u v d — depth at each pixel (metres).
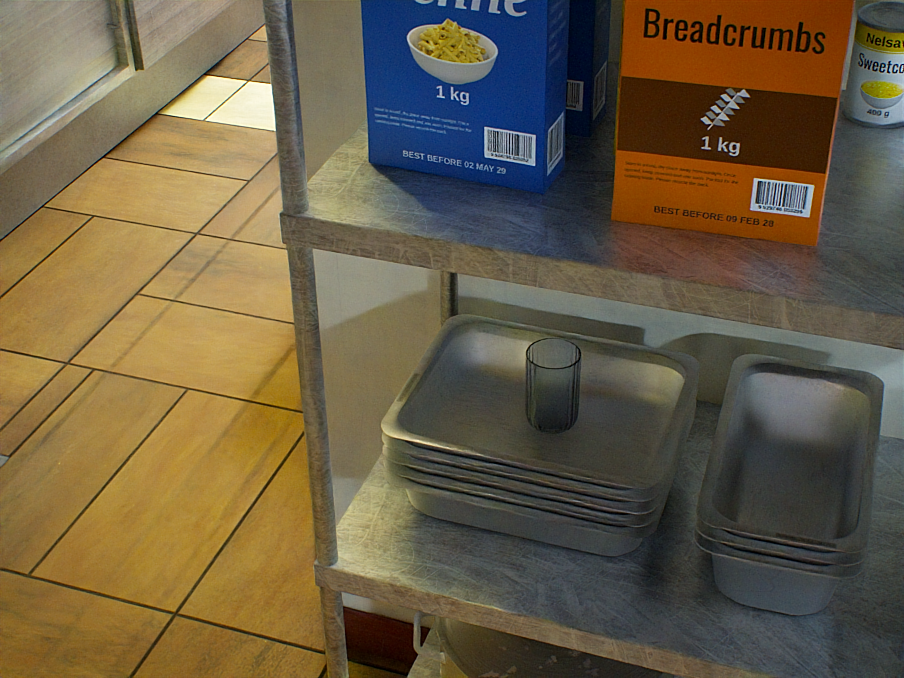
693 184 1.259
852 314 1.178
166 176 3.845
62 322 3.244
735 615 1.510
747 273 1.222
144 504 2.706
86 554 2.592
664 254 1.251
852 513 1.484
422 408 1.658
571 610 1.520
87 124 3.837
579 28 1.386
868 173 1.373
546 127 1.312
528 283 1.272
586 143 1.438
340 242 1.320
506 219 1.308
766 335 1.781
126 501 2.715
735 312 1.215
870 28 1.409
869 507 1.449
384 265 1.926
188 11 4.110
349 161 1.412
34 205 3.668
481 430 1.667
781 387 1.676
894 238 1.268
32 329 3.222
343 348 2.035
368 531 1.630
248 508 2.692
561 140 1.367
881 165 1.387
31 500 2.722
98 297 3.332
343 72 1.779
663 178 1.264
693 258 1.245
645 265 1.236
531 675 1.696
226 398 2.989
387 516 1.651
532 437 1.654
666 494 1.578
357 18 1.730
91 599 2.495
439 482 1.573
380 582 1.564
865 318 1.176
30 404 2.981
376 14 1.313
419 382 1.647
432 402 1.687
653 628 1.496
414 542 1.613
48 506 2.706
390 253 1.307
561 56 1.307
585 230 1.289
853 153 1.410
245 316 3.254
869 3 1.509
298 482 2.754
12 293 3.353
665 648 1.472
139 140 4.033
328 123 1.829
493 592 1.544
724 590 1.512
